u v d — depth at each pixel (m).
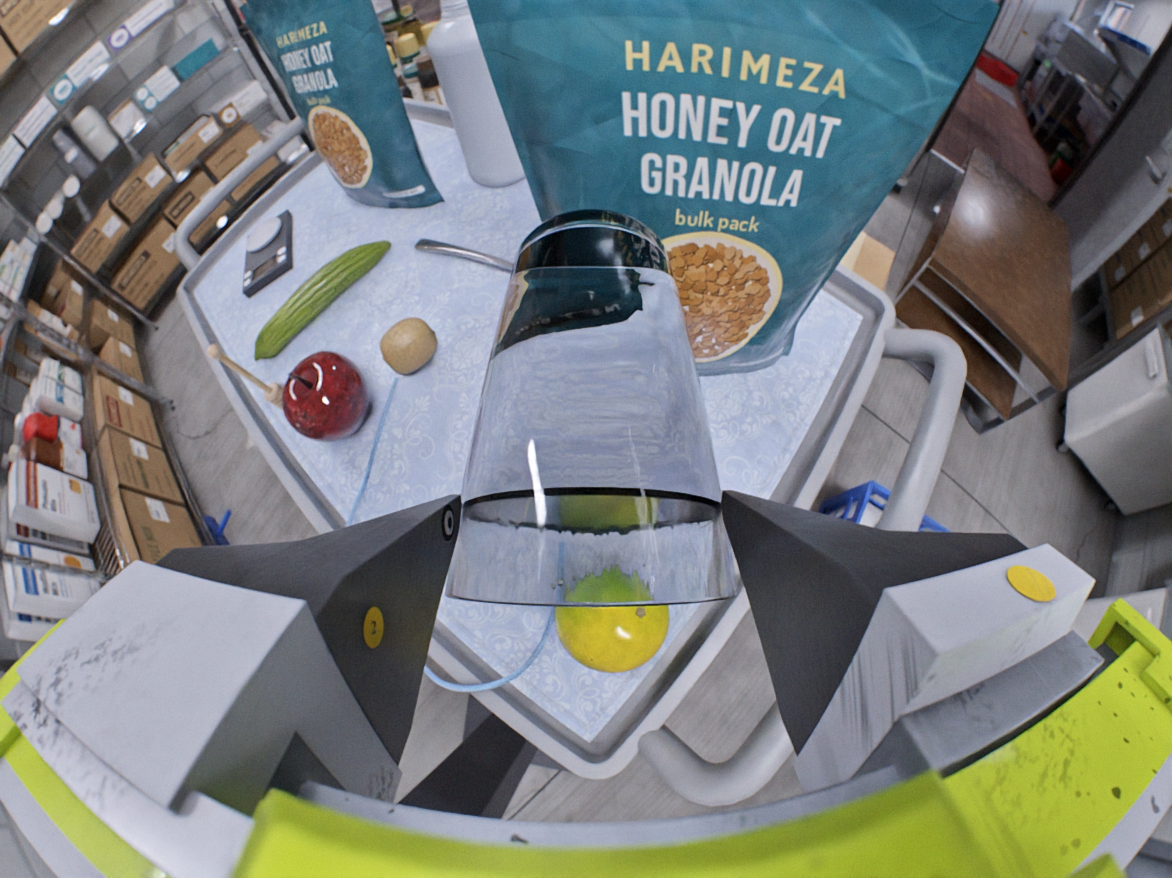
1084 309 1.341
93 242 1.023
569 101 0.141
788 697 0.057
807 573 0.057
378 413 0.341
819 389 0.325
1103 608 0.526
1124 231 0.666
